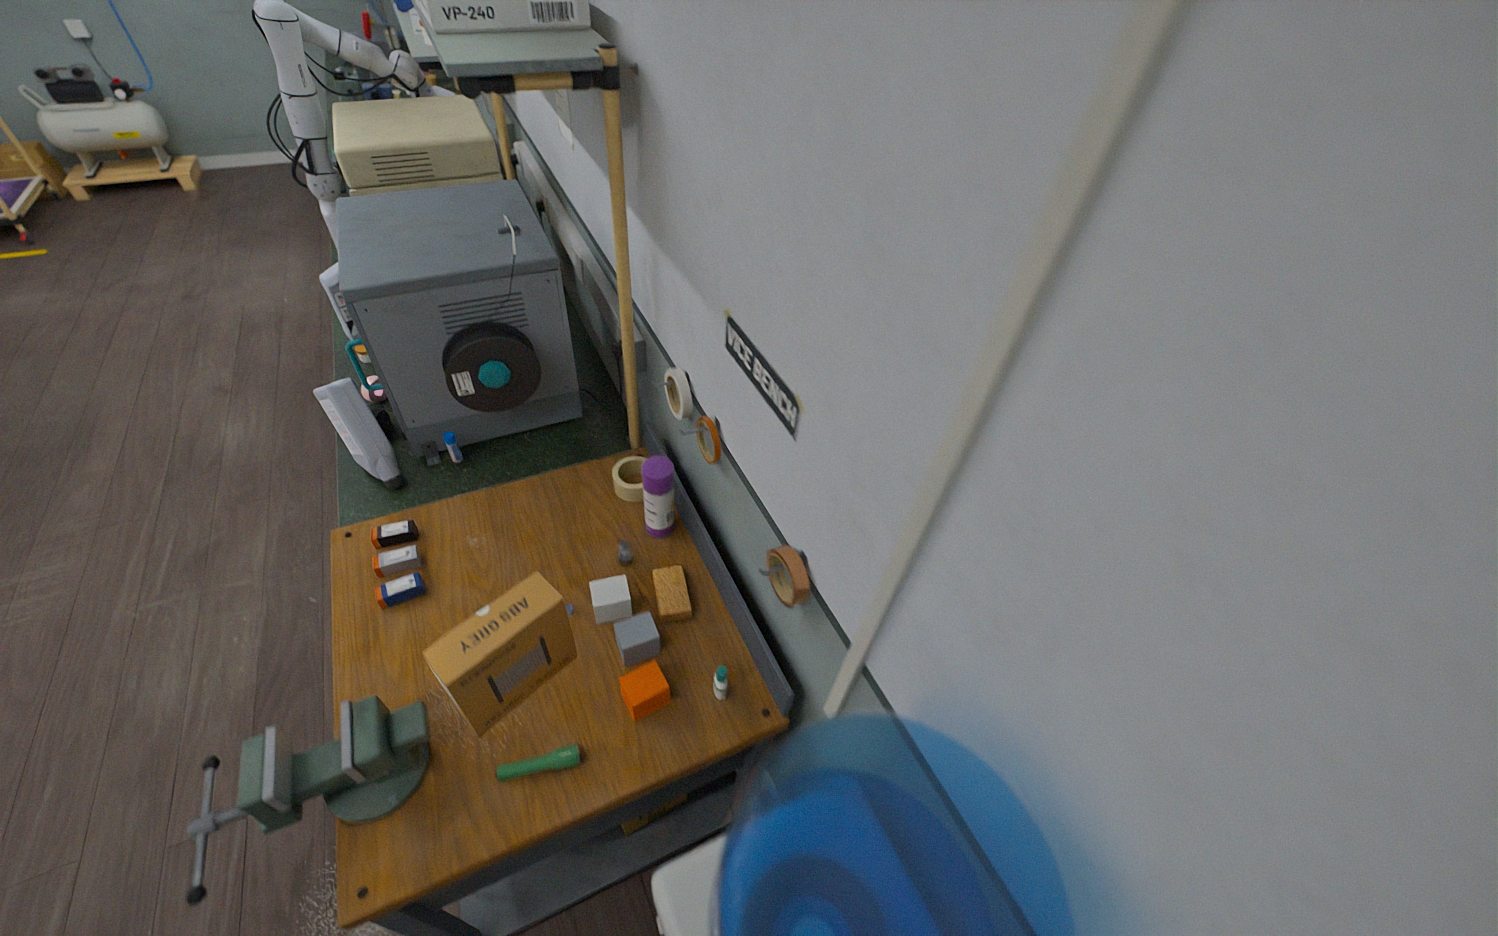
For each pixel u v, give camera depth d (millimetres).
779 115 671
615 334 1579
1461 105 236
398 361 1292
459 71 875
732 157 799
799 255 711
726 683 1072
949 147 468
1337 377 292
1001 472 509
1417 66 243
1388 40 249
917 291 544
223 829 1593
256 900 1495
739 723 1072
